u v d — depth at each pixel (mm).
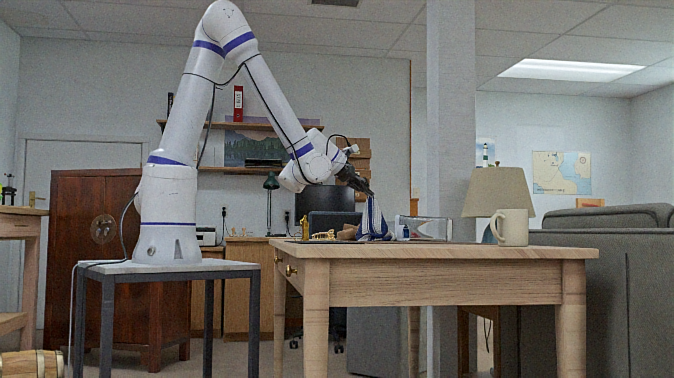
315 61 4956
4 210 2811
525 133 6235
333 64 4980
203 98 1916
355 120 4976
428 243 1699
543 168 6238
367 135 4984
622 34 4408
